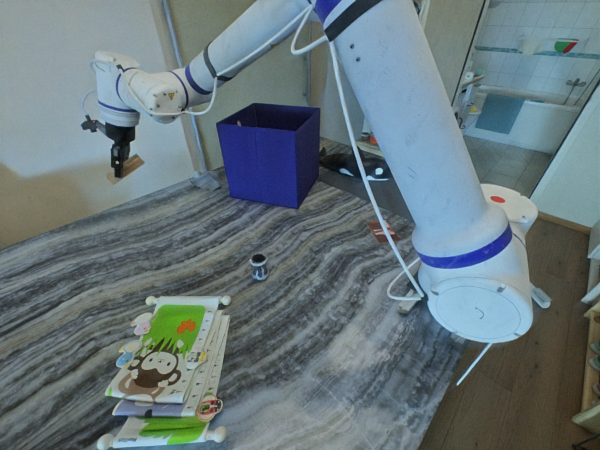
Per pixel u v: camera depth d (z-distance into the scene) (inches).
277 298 31.14
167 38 56.56
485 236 16.76
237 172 44.17
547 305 67.14
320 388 23.73
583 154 83.55
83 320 28.73
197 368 24.54
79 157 53.33
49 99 46.92
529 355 58.71
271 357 25.82
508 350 59.52
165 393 22.59
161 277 33.44
